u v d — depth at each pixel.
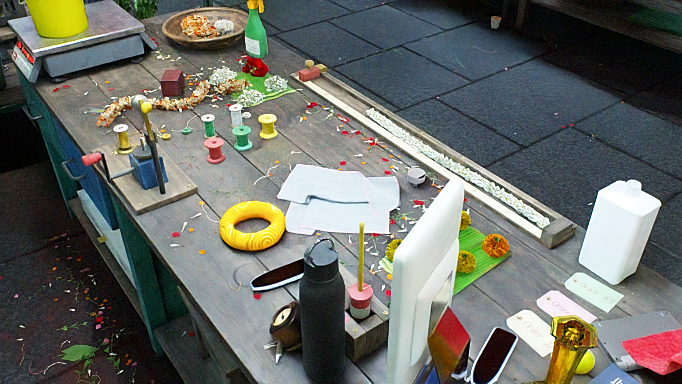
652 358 1.050
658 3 3.951
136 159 1.433
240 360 1.080
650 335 1.092
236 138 1.613
